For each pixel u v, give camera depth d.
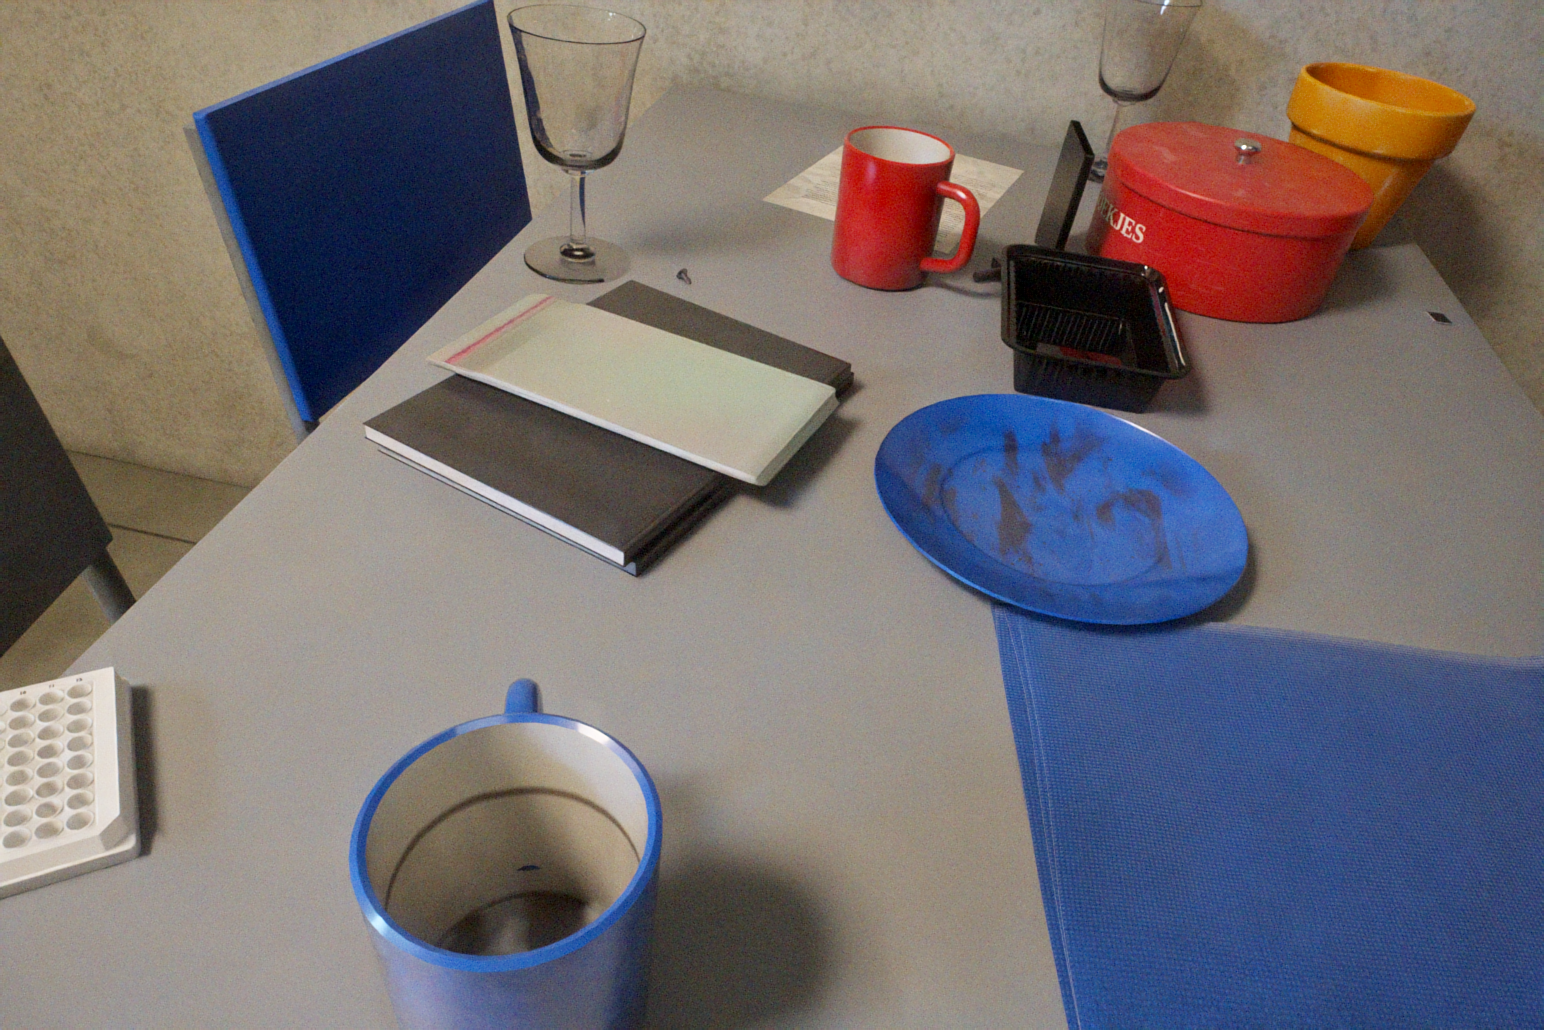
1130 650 0.482
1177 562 0.533
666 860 0.378
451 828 0.315
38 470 0.629
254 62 1.208
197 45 1.209
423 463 0.529
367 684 0.427
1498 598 0.554
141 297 1.450
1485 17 0.954
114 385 1.561
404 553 0.491
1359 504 0.611
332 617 0.454
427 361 0.580
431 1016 0.264
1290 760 0.441
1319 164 0.828
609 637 0.463
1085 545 0.544
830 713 0.442
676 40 1.103
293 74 0.758
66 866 0.346
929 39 1.055
